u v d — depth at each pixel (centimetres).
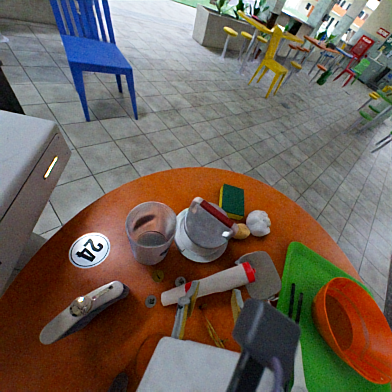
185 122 188.4
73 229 32.3
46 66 161.8
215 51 357.7
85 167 120.2
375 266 166.7
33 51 167.0
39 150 25.0
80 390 22.6
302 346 34.2
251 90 307.3
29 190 23.6
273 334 7.3
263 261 34.4
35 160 24.3
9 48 158.1
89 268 29.9
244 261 33.0
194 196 45.9
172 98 205.6
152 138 157.9
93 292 20.7
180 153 159.7
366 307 37.7
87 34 128.5
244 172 176.4
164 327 29.0
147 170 136.7
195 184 48.2
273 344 7.2
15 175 21.7
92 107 153.4
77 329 22.5
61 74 162.9
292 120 296.4
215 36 349.2
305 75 529.7
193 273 35.3
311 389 30.8
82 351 24.5
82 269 29.5
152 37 285.0
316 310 34.7
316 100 417.7
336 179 235.2
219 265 38.0
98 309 22.8
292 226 52.2
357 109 510.5
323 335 32.8
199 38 342.2
